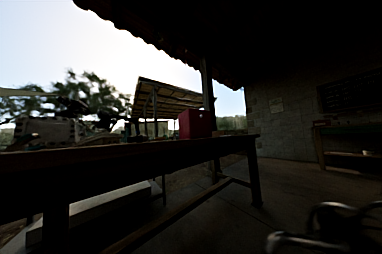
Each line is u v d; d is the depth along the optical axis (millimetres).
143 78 2490
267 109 2857
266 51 2034
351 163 1808
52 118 403
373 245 188
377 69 1597
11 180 192
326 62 2016
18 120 353
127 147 278
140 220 903
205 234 731
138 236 550
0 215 183
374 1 1622
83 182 252
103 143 415
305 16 1777
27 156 178
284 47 2340
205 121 890
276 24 1827
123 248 494
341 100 1869
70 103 558
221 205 1026
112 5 1208
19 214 194
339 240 212
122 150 270
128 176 315
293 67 2409
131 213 1000
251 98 3215
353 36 1776
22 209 197
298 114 2350
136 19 1455
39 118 385
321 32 2003
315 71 2134
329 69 1988
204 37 1843
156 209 1033
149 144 317
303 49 2270
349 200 972
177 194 1287
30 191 204
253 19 1693
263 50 2077
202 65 1929
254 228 751
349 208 199
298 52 2336
